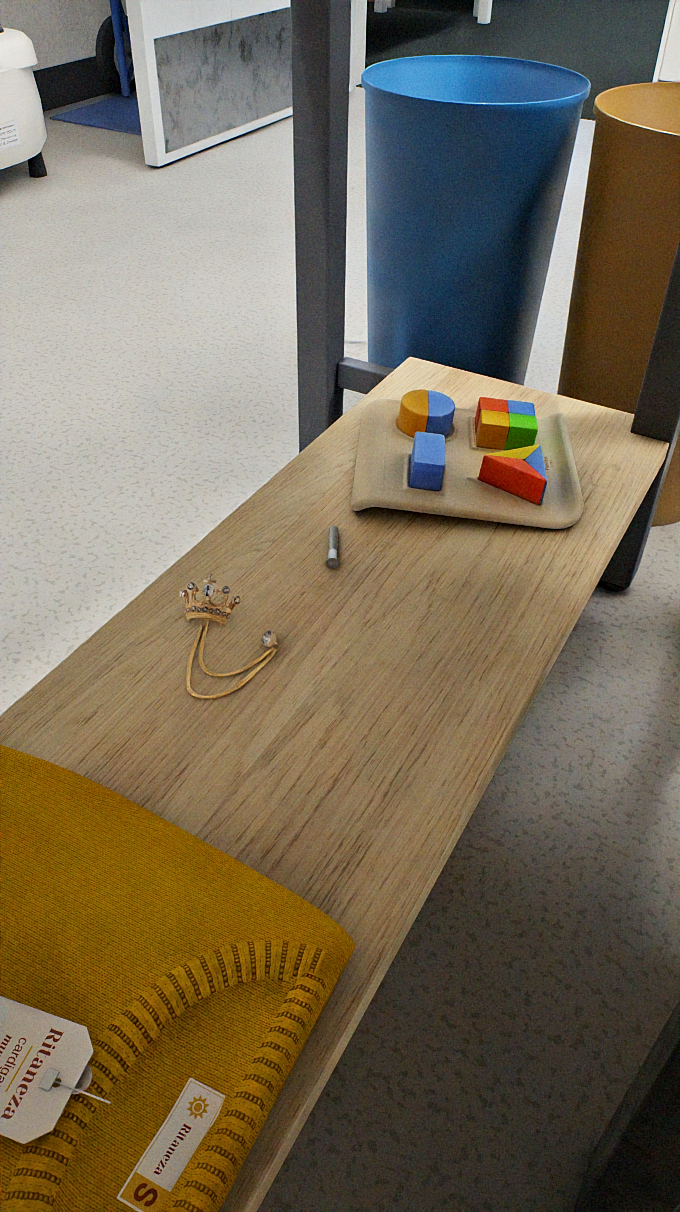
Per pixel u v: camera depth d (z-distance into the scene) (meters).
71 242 1.732
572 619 0.647
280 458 1.157
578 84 0.965
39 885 0.443
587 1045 0.605
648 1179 0.454
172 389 1.292
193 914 0.433
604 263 0.896
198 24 2.050
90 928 0.426
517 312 1.023
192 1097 0.381
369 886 0.480
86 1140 0.364
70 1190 0.350
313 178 0.856
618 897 0.689
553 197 0.955
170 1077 0.387
